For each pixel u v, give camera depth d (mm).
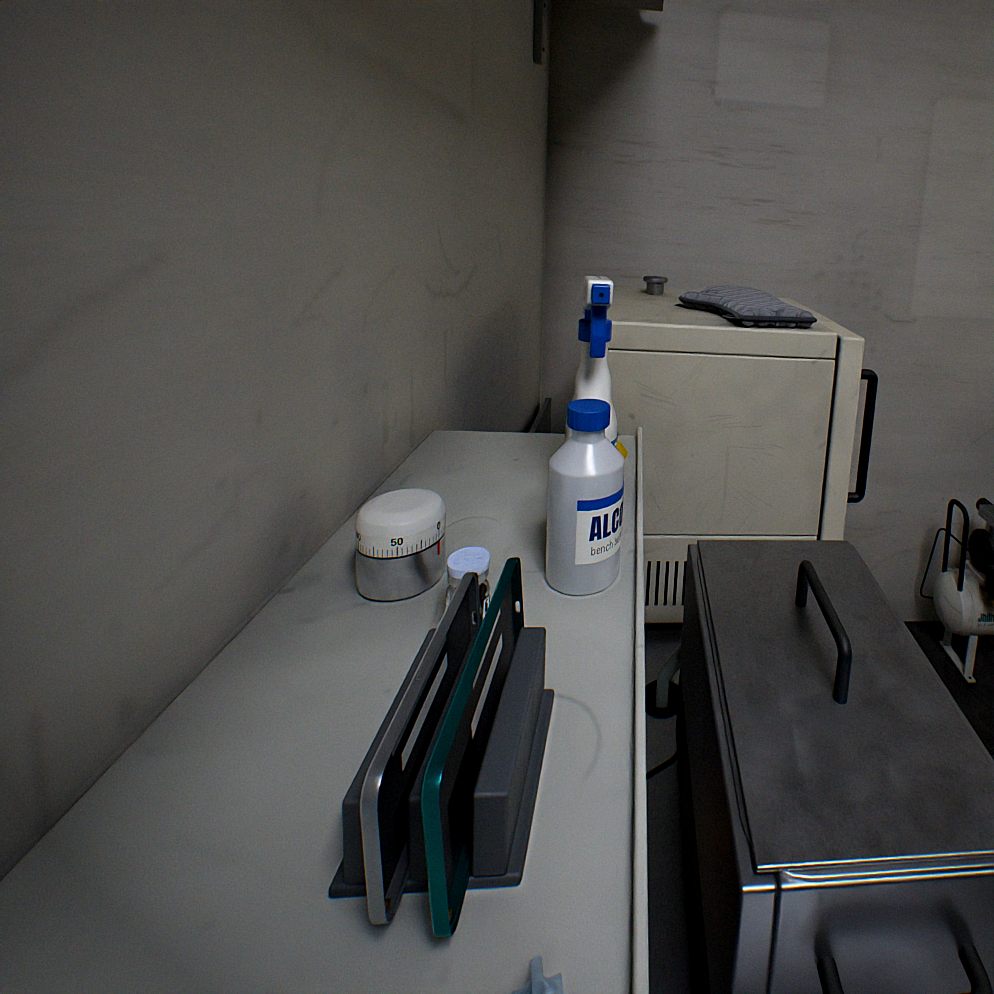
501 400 1118
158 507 308
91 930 221
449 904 230
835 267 1637
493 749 256
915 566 1815
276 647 364
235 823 261
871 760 392
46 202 242
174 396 315
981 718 1446
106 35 265
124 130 277
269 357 396
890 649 499
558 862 255
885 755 397
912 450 1752
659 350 799
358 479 537
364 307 532
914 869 331
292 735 306
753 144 1559
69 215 252
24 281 235
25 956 212
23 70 231
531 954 223
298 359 431
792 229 1607
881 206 1626
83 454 264
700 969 426
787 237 1608
